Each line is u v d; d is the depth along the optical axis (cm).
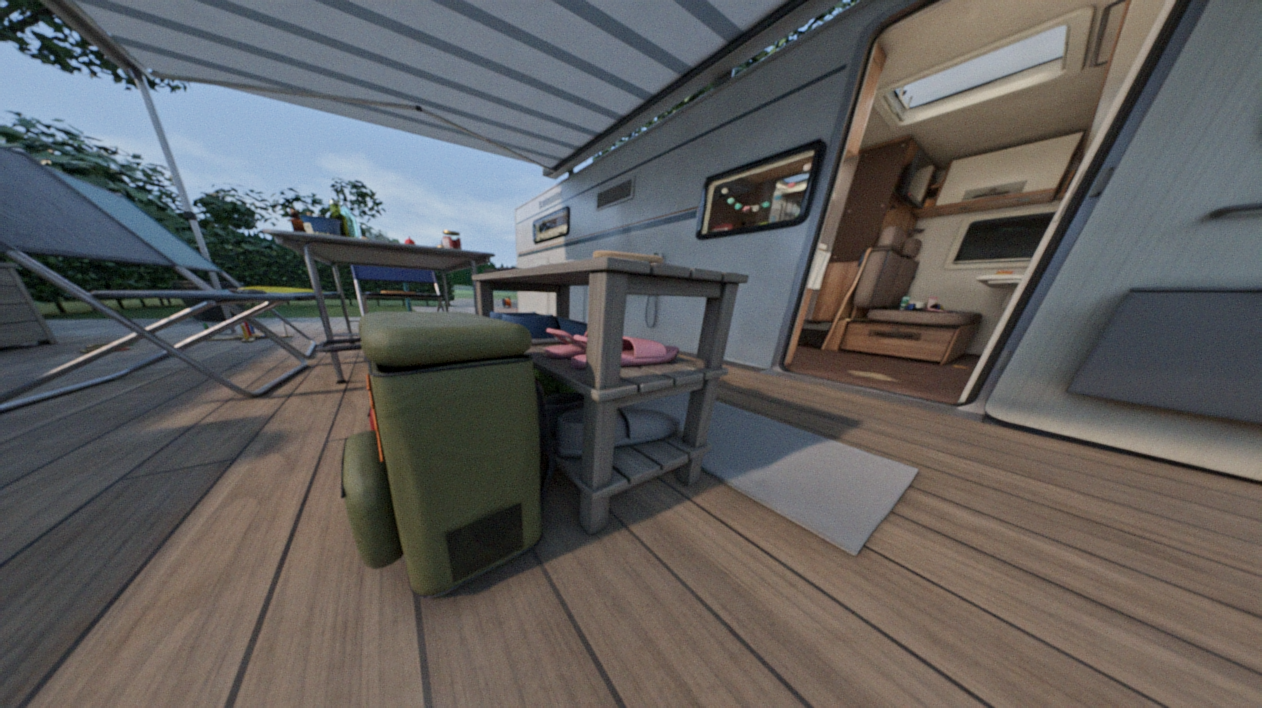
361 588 37.6
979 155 217.7
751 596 38.4
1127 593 40.7
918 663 31.8
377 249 110.4
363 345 26.0
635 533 47.9
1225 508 59.7
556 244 344.3
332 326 281.9
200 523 46.8
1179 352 70.0
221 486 55.5
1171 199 74.3
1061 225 94.7
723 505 55.2
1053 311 90.4
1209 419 73.2
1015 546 48.1
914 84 166.4
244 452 66.9
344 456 37.6
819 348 254.4
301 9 134.0
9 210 75.4
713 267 187.2
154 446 68.0
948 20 121.2
